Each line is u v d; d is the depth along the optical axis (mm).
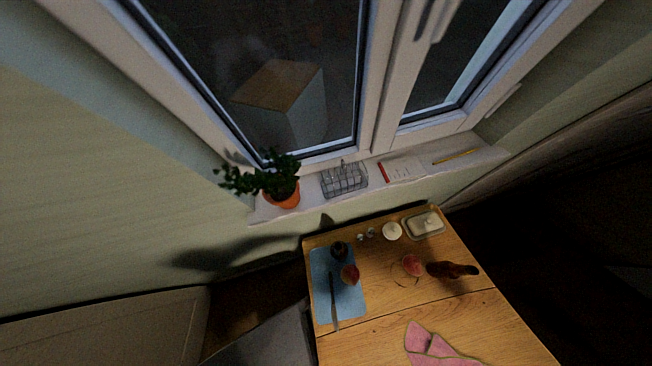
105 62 224
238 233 599
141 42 218
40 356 688
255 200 499
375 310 629
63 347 721
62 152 226
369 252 731
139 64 230
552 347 1095
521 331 586
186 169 285
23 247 370
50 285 548
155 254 563
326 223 786
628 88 439
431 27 255
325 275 699
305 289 1314
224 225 511
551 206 1331
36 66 176
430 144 544
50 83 178
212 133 326
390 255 718
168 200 343
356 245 752
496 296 627
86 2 194
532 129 489
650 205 1054
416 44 267
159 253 565
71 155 231
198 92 288
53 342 707
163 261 639
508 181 1029
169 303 1014
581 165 1018
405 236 752
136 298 891
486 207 1512
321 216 678
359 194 476
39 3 194
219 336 1235
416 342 580
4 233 327
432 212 738
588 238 1289
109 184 279
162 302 984
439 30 221
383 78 319
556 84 388
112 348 813
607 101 464
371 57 283
